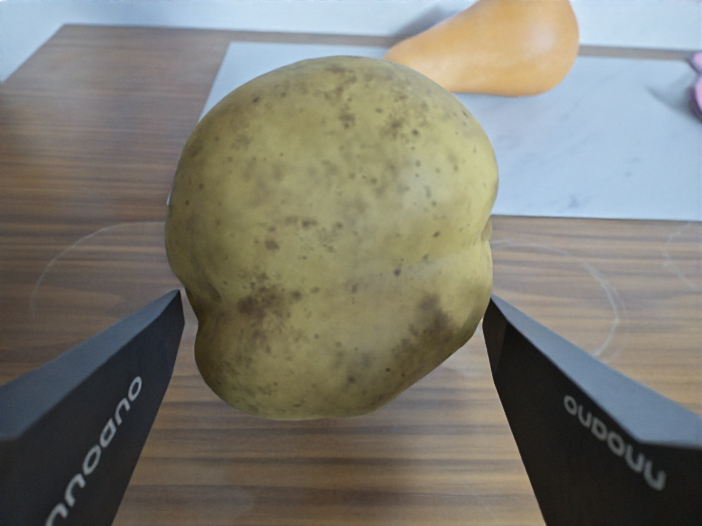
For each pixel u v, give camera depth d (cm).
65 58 33.6
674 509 6.6
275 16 39.3
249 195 9.1
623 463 7.5
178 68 33.2
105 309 18.9
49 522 7.7
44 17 39.1
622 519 7.6
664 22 39.6
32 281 19.7
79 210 22.8
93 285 19.7
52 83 31.1
